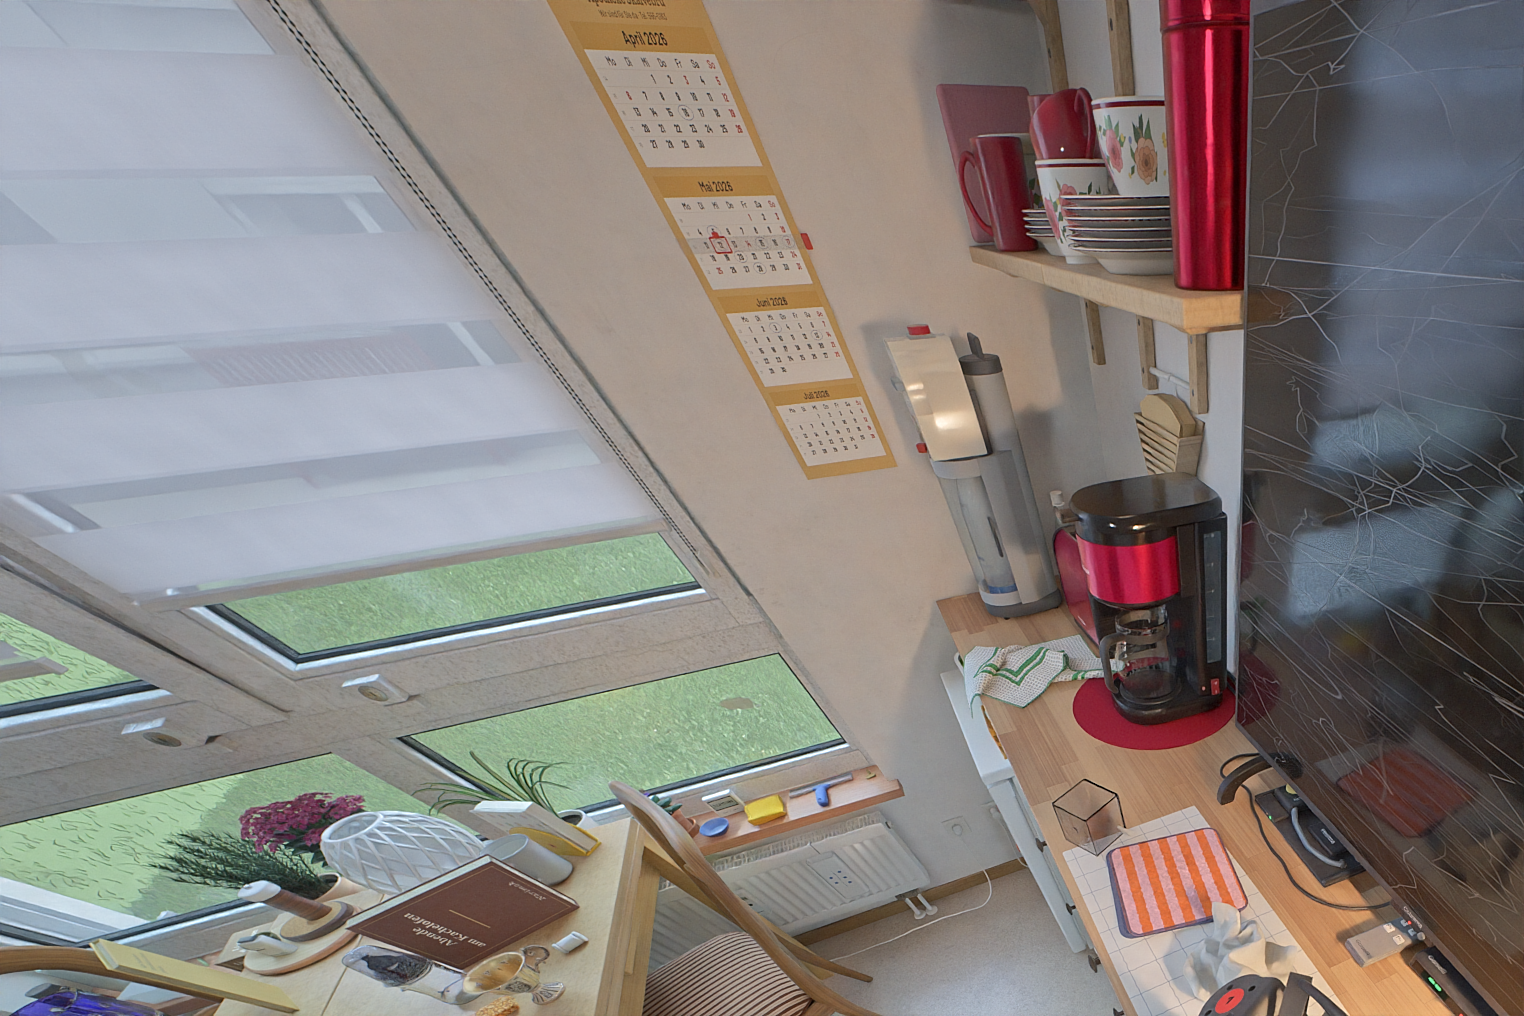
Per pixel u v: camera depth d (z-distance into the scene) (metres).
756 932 1.051
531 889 0.996
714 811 1.476
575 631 1.110
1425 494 0.391
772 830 1.486
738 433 0.954
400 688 1.058
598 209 0.745
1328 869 0.759
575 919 1.048
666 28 0.676
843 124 0.779
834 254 0.859
